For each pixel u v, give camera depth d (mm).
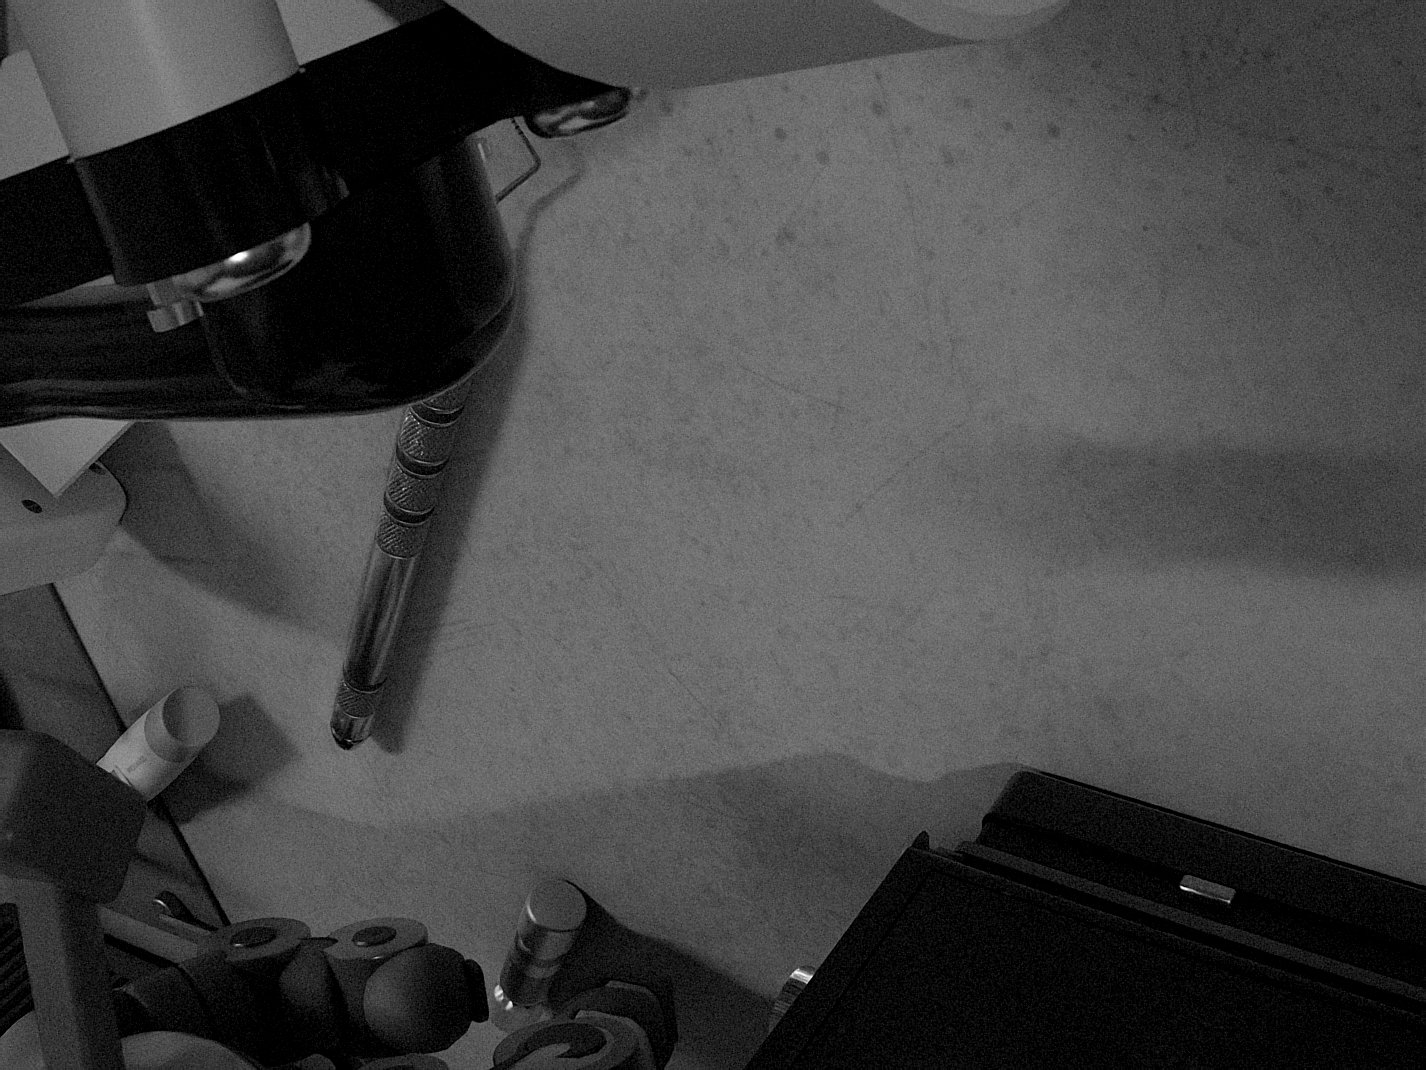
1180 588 206
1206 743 217
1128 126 177
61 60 71
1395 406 176
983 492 217
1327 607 195
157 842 445
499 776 323
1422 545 183
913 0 63
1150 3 167
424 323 104
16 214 81
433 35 87
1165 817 223
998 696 235
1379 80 157
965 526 221
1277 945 201
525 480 269
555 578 278
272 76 75
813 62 72
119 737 421
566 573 276
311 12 81
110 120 71
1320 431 183
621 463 254
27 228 81
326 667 339
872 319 212
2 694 458
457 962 290
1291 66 162
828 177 203
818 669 253
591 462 257
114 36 70
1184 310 185
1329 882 209
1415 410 175
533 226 237
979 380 207
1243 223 175
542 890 325
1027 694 231
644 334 236
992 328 202
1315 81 161
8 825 199
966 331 204
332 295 101
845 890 279
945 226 198
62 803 207
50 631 412
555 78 85
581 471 260
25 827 201
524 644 294
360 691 319
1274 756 212
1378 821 207
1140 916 210
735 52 69
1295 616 198
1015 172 188
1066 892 215
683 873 304
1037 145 184
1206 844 218
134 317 120
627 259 230
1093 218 185
